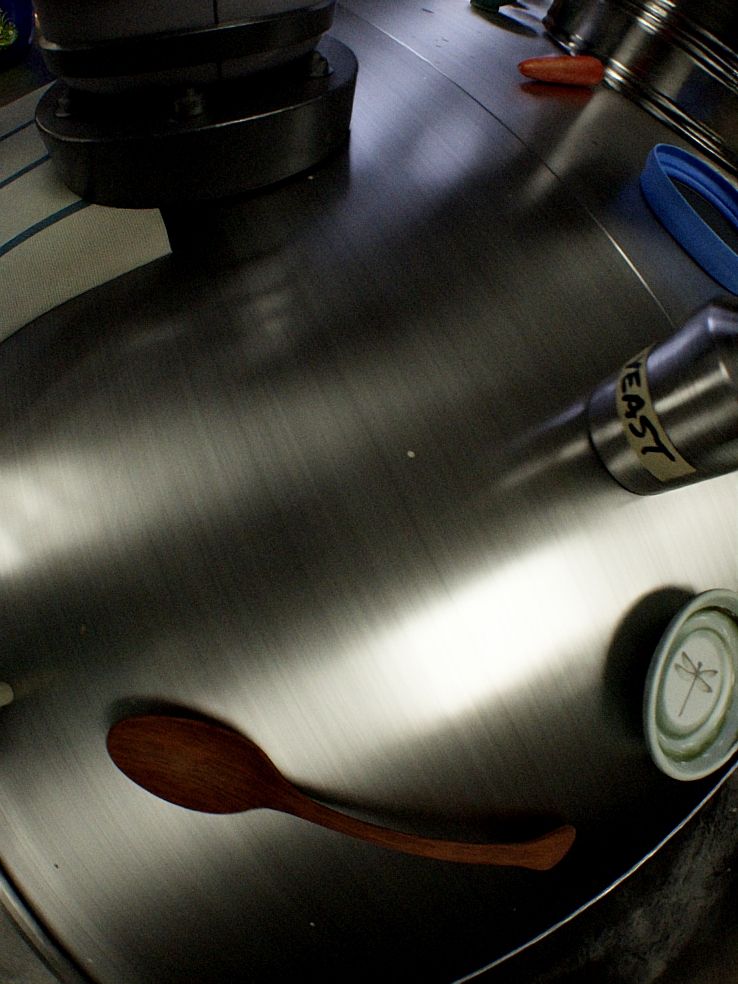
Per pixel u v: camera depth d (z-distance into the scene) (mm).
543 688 149
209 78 123
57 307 150
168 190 160
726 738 139
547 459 173
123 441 143
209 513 143
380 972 102
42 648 118
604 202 241
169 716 110
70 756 109
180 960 89
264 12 101
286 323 167
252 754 119
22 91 187
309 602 142
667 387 130
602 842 134
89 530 133
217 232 173
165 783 107
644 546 173
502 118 250
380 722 136
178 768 113
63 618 123
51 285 150
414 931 112
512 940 114
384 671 141
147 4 77
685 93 286
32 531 127
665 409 132
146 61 100
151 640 128
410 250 189
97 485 137
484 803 133
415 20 305
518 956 111
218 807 110
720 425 112
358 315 174
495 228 206
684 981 107
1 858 85
